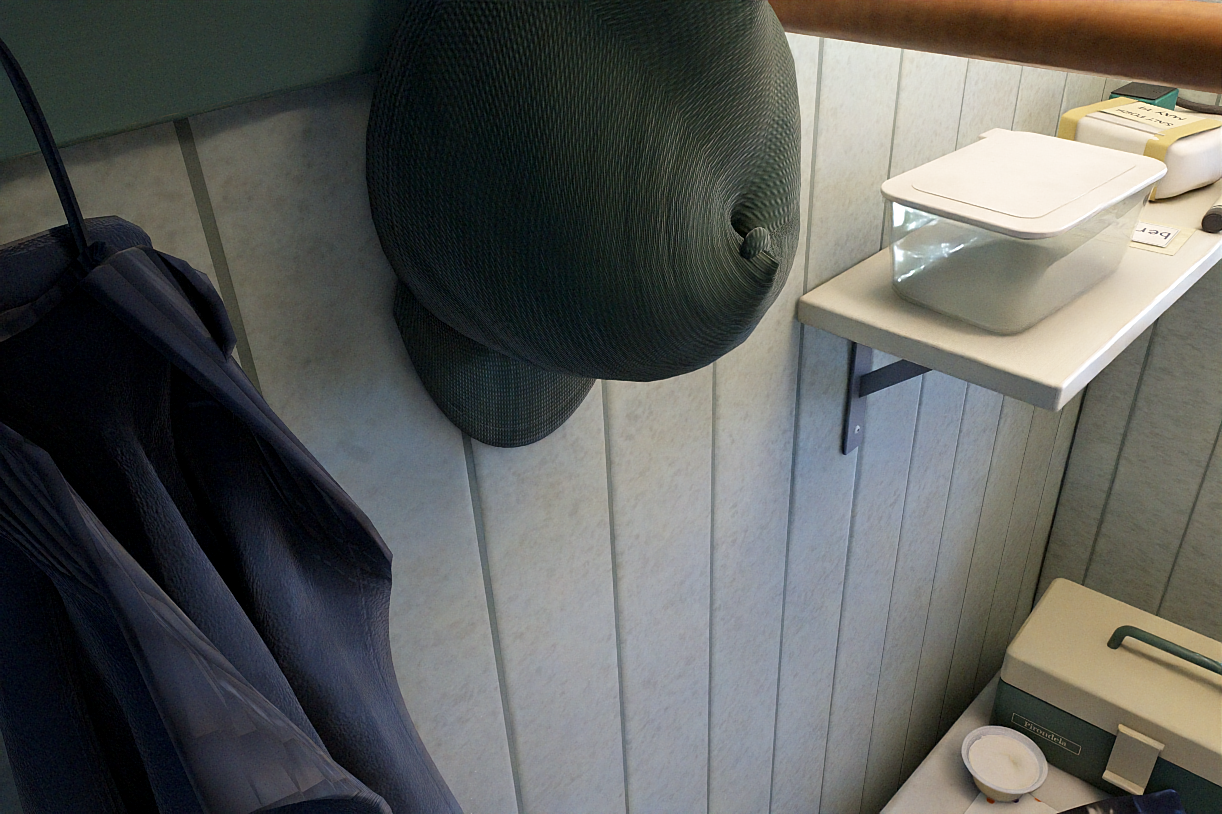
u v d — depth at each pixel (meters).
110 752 0.297
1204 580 1.233
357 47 0.350
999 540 1.204
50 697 0.265
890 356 0.800
